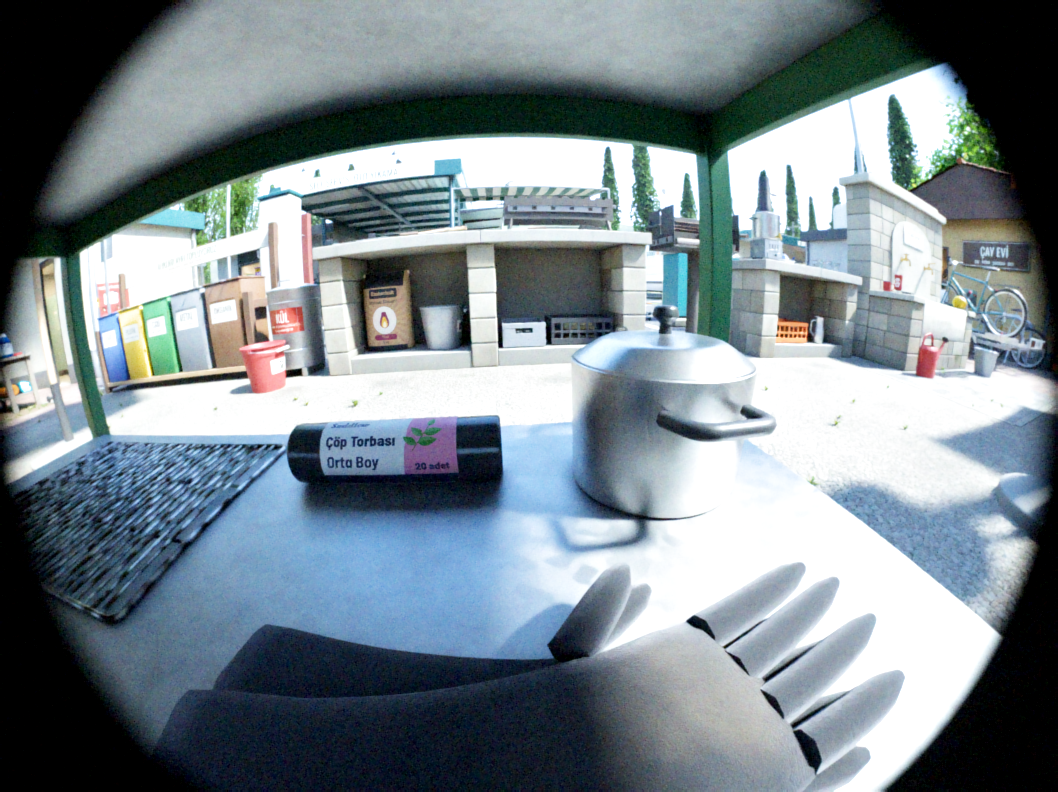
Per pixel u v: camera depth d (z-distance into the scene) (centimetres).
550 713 9.0
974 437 79.6
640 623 16.8
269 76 20.6
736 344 260.1
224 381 211.6
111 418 131.6
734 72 24.1
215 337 201.9
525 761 7.3
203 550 19.6
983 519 41.6
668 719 8.3
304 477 29.0
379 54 22.6
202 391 186.2
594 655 11.8
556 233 194.8
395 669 12.5
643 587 17.5
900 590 13.3
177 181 30.3
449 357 213.4
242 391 181.8
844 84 15.1
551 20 20.2
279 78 21.5
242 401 161.4
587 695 9.7
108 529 18.0
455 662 13.4
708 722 7.8
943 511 50.5
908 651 9.4
